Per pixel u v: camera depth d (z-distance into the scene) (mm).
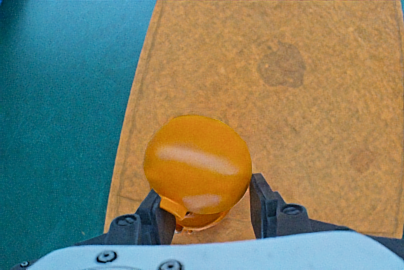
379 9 226
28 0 247
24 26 239
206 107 210
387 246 65
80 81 221
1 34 239
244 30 222
